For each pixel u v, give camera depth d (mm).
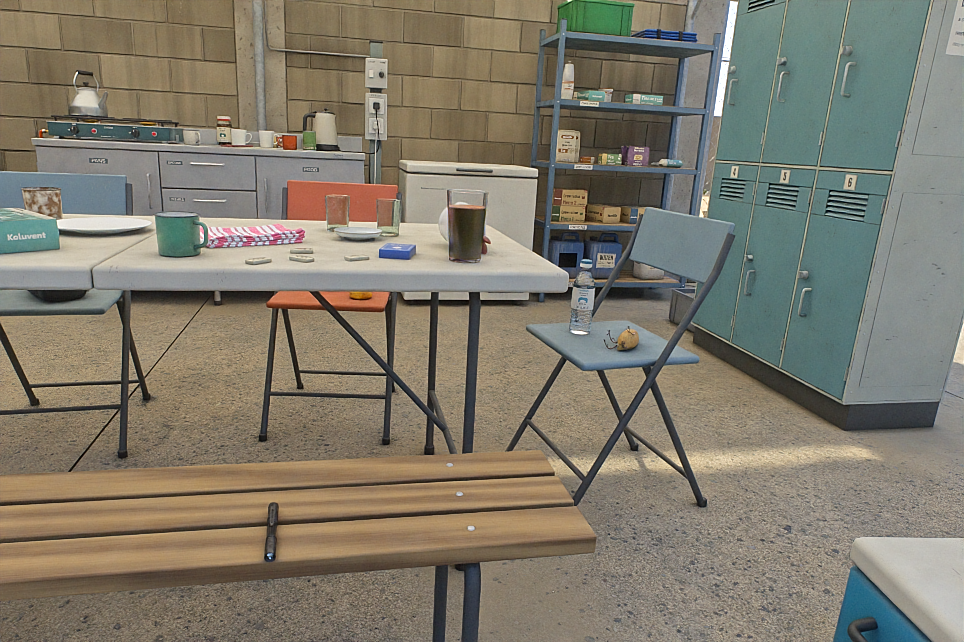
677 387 2866
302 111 4283
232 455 2060
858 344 2395
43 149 3385
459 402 2574
